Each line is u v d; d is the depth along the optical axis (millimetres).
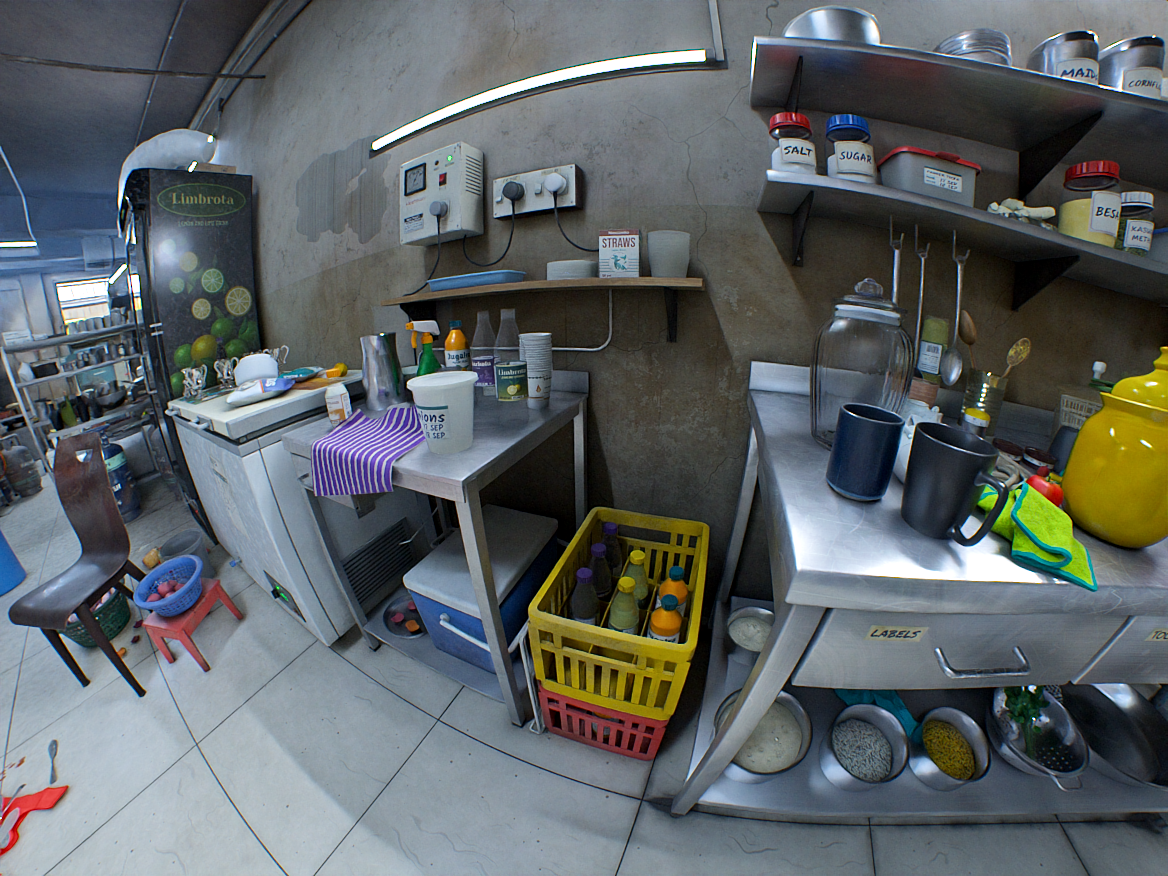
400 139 928
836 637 265
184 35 738
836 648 268
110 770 312
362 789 566
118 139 1135
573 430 1080
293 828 412
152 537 1324
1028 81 189
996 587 179
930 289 589
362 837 448
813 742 548
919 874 268
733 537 948
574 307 951
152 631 649
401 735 746
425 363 913
